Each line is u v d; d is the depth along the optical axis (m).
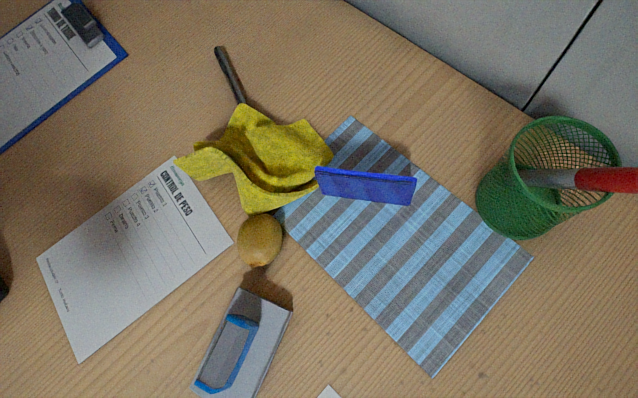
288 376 0.326
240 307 0.332
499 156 0.368
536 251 0.332
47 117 0.480
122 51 0.499
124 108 0.466
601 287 0.313
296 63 0.449
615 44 0.274
